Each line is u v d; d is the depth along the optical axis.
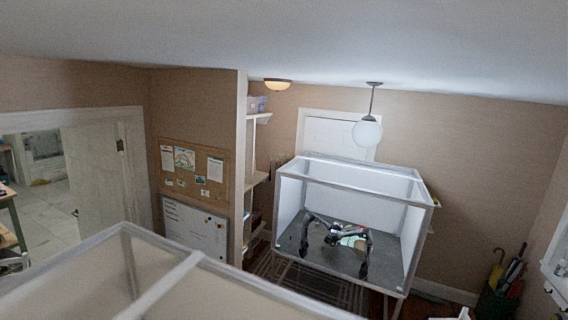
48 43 0.700
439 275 2.617
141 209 1.856
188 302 0.930
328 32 0.440
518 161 2.081
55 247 3.013
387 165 2.359
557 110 1.870
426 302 2.576
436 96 2.269
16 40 0.643
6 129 1.036
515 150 2.074
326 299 2.568
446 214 2.456
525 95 1.350
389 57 0.640
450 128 2.276
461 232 2.427
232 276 0.742
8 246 2.658
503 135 2.093
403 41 0.453
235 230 1.710
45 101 1.175
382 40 0.463
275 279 2.813
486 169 2.212
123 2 0.331
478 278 2.440
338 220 2.731
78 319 0.851
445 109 2.260
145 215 1.898
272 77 1.986
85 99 1.359
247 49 0.693
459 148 2.278
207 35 0.534
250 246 3.123
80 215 2.315
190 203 1.840
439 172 2.403
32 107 1.127
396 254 2.173
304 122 2.924
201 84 1.541
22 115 1.084
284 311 0.722
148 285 1.034
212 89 1.512
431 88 1.696
